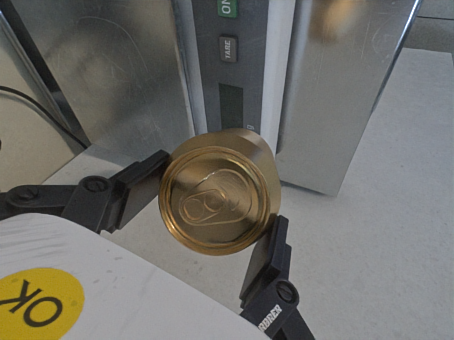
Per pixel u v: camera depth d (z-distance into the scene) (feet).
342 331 1.083
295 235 1.377
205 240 0.434
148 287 0.249
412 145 1.843
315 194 1.561
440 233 1.379
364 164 1.725
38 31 1.109
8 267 0.217
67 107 1.793
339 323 1.103
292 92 1.143
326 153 1.284
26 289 0.207
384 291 1.186
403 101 2.219
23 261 0.225
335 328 1.091
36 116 1.688
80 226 0.277
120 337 0.205
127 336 0.207
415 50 2.882
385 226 1.409
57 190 0.350
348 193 1.563
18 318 0.190
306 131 1.247
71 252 0.248
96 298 0.221
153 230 1.413
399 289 1.192
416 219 1.437
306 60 1.030
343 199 1.533
